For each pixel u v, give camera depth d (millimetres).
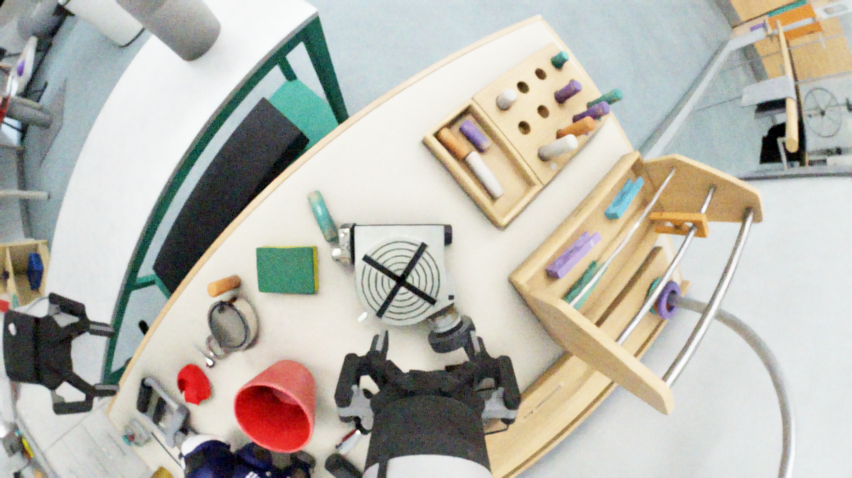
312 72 992
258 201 328
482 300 392
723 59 1213
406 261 303
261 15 294
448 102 360
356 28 1002
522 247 396
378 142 350
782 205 328
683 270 535
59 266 227
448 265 379
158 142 283
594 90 402
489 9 1095
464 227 379
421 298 315
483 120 344
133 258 296
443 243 324
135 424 280
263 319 340
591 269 404
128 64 729
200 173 937
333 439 371
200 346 322
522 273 366
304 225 342
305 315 351
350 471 356
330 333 358
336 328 359
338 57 1005
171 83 275
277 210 333
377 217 358
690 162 288
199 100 292
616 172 383
